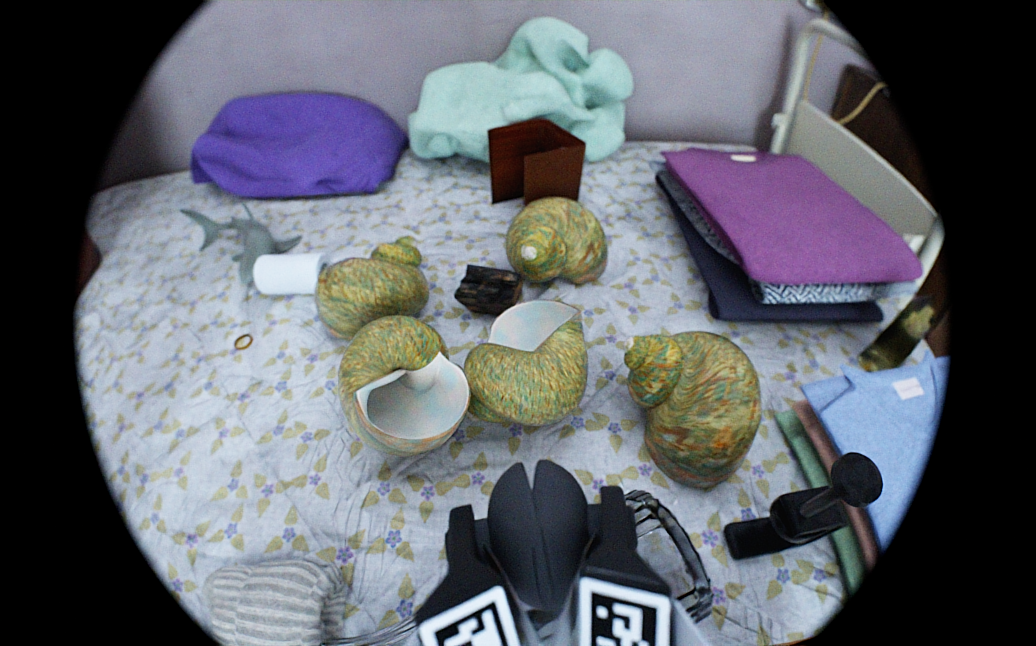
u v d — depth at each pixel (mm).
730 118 703
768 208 389
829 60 604
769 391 333
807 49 548
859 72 562
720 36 594
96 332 393
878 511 204
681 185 454
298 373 356
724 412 250
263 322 400
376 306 340
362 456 301
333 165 569
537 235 383
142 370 357
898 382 277
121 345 380
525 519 91
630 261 458
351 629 221
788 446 296
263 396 337
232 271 460
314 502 276
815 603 215
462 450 304
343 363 290
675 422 270
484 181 590
